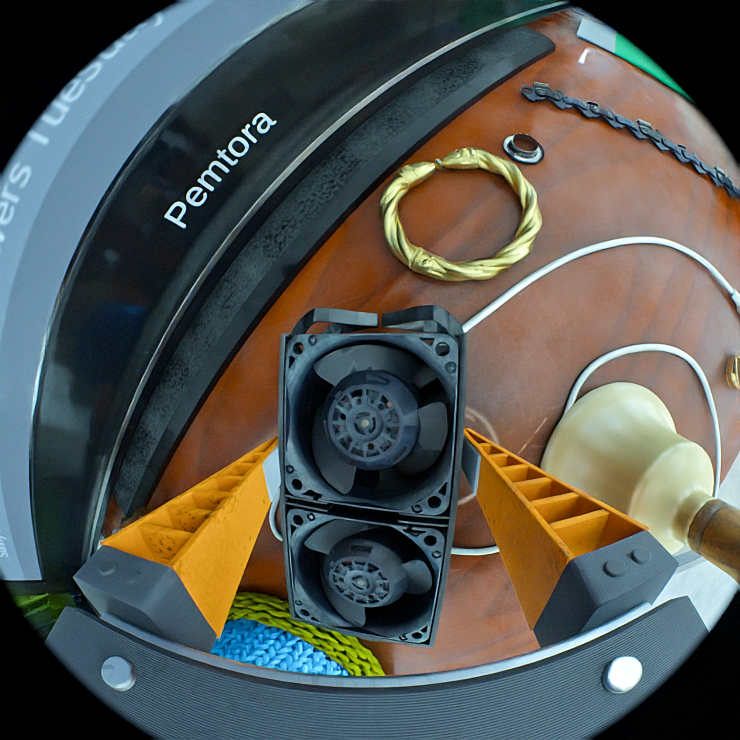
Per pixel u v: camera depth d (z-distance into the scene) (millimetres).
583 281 118
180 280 123
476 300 132
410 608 109
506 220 128
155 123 68
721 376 93
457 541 132
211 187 102
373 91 108
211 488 80
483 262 121
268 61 72
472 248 132
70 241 74
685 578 179
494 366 130
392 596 100
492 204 129
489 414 130
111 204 76
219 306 152
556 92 109
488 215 130
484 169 126
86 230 77
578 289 119
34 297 72
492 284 130
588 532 51
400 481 122
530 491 71
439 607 93
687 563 190
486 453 93
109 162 66
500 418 129
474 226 132
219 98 74
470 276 124
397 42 88
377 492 113
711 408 92
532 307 125
